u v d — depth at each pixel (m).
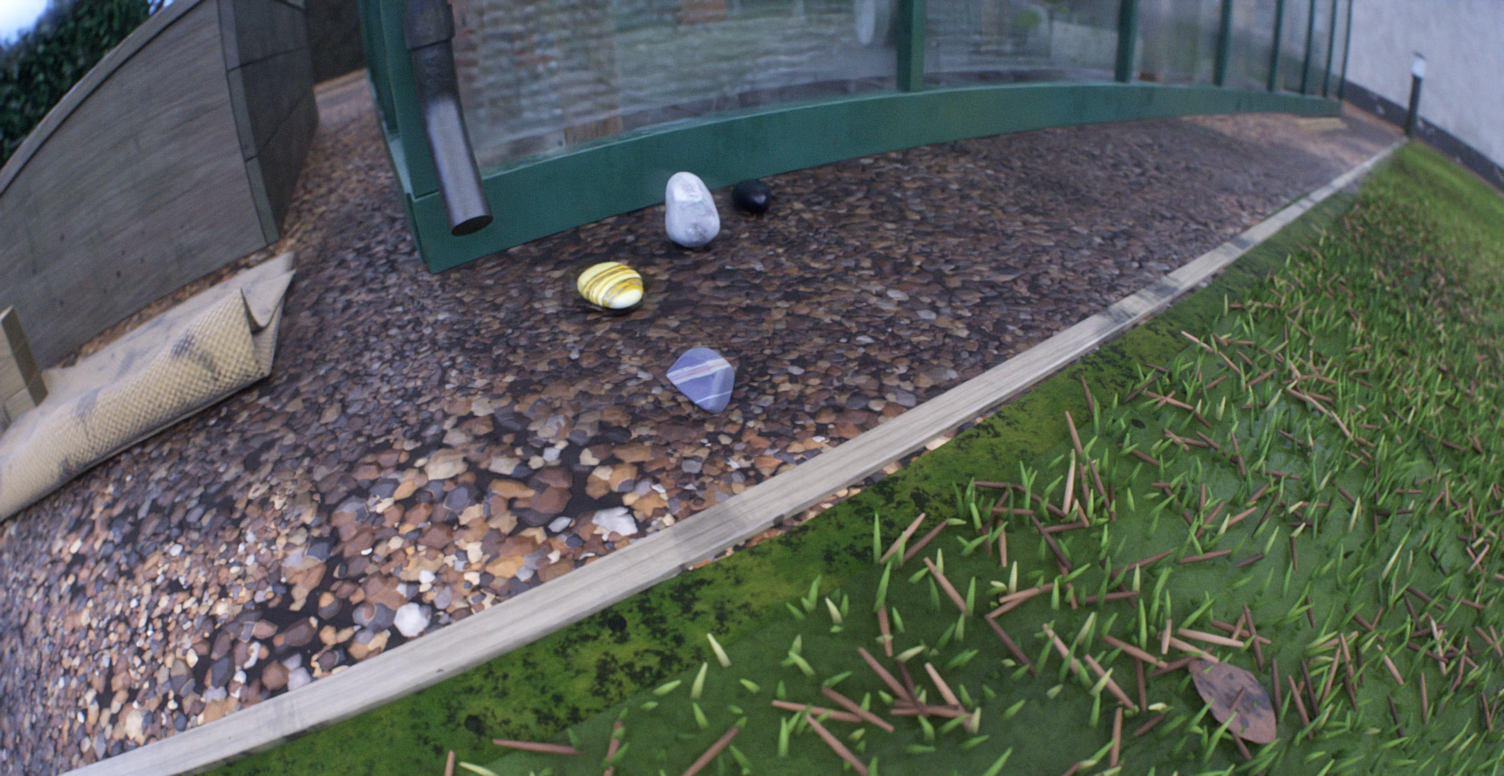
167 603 0.264
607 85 0.687
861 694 0.255
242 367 0.426
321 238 0.719
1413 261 0.667
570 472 0.367
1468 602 0.214
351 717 0.233
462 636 0.270
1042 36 1.722
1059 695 0.245
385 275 0.599
